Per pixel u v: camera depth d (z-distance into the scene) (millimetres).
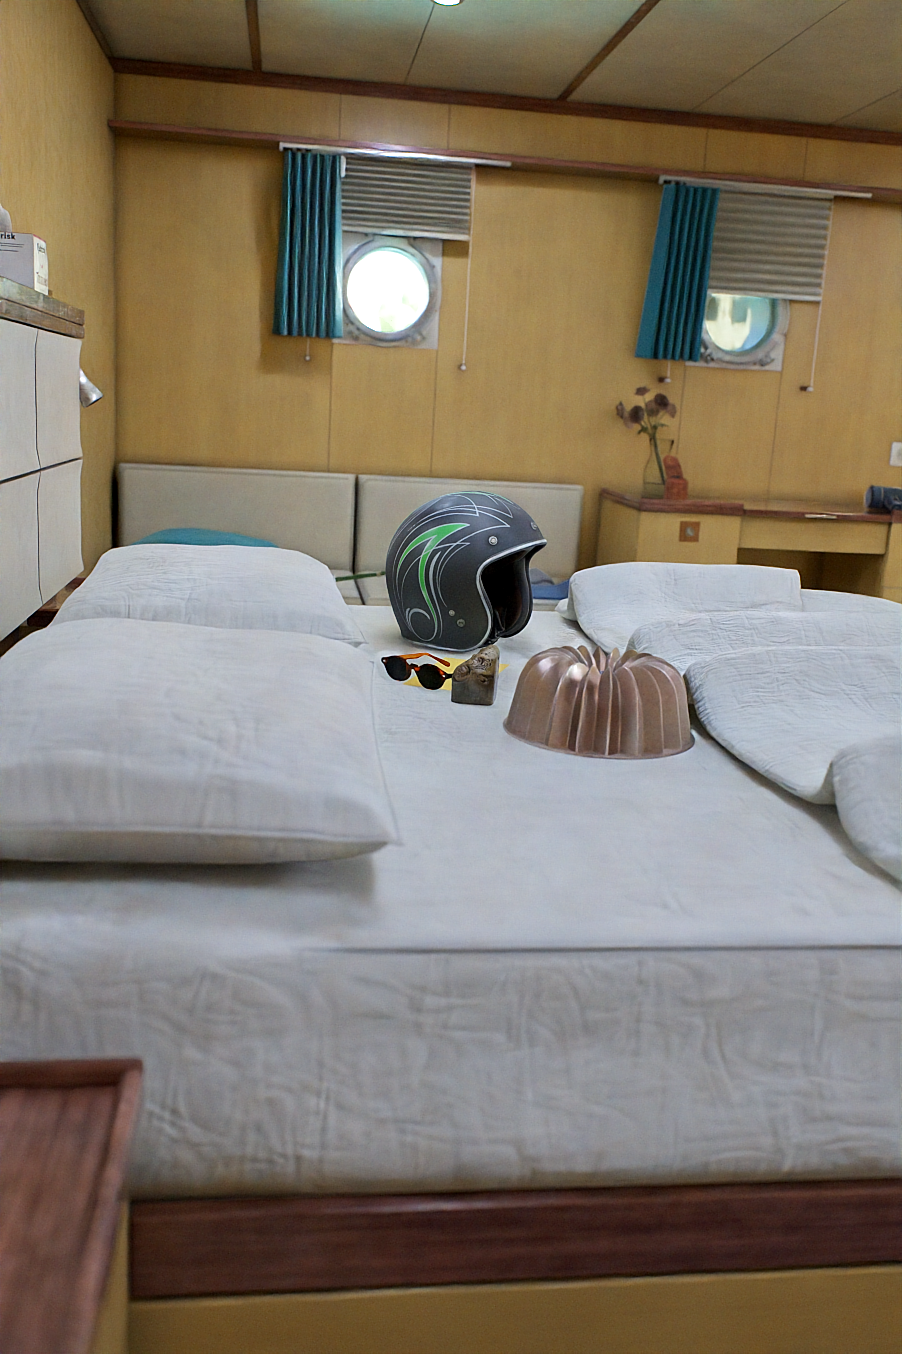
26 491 1895
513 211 4081
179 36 3548
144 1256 903
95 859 987
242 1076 903
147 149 3887
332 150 3831
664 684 1498
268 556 2083
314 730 1069
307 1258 922
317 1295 933
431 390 4175
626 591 2267
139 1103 809
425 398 4178
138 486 3998
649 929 986
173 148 3897
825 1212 977
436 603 1993
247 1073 904
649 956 968
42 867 1031
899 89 3669
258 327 4053
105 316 3779
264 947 924
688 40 3310
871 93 3729
